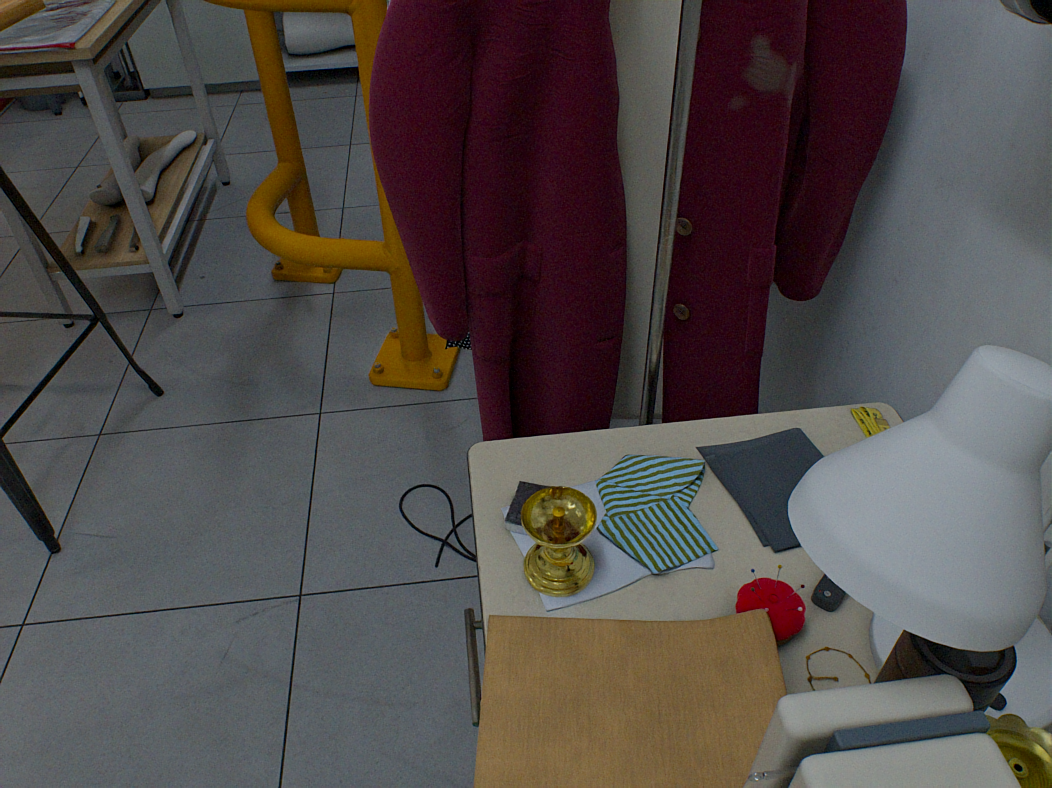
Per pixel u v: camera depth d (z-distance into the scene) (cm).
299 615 168.4
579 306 102.9
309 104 388.2
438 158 89.8
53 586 175.9
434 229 95.3
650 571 82.5
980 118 85.9
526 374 117.2
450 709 151.5
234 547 182.7
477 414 214.4
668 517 86.9
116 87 402.4
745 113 88.7
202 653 162.2
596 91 85.9
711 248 101.9
